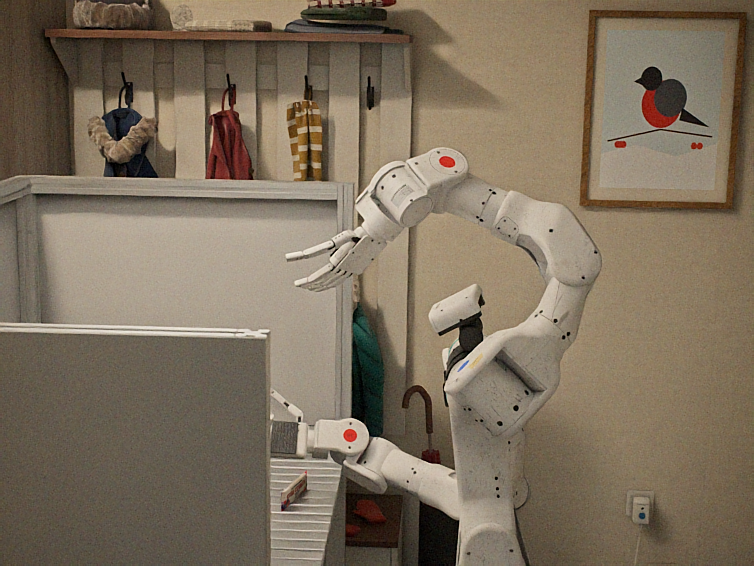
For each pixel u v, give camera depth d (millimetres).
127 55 3560
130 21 3334
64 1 3556
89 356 1491
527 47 3512
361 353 3552
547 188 3588
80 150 3624
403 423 3728
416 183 2149
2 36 3076
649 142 3532
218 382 1490
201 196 3067
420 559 3658
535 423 3732
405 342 3677
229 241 3127
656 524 3772
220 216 3115
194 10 3551
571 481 3762
